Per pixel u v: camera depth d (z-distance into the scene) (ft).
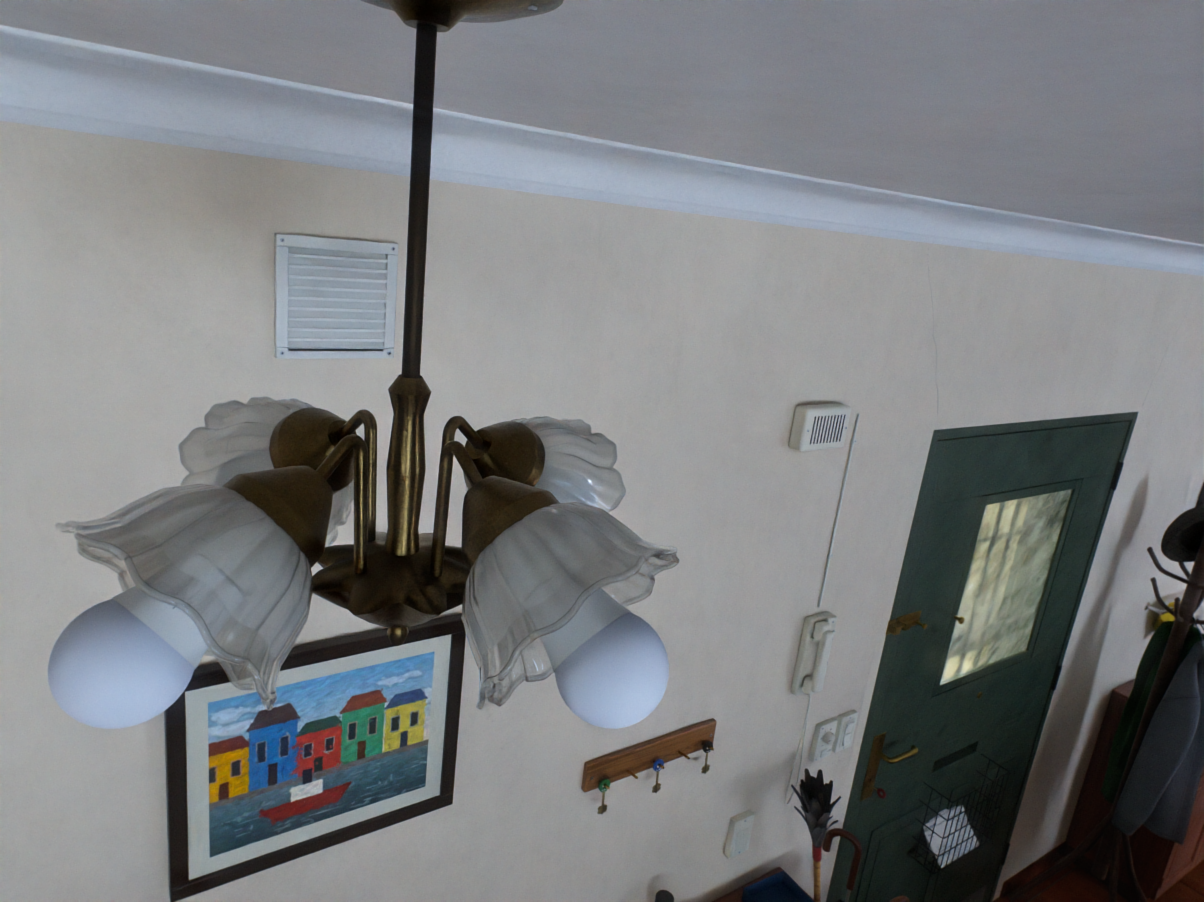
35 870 3.691
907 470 6.713
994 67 1.655
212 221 3.328
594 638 1.281
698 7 1.440
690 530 5.459
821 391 5.806
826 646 6.406
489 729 4.964
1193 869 11.696
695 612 5.731
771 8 1.399
